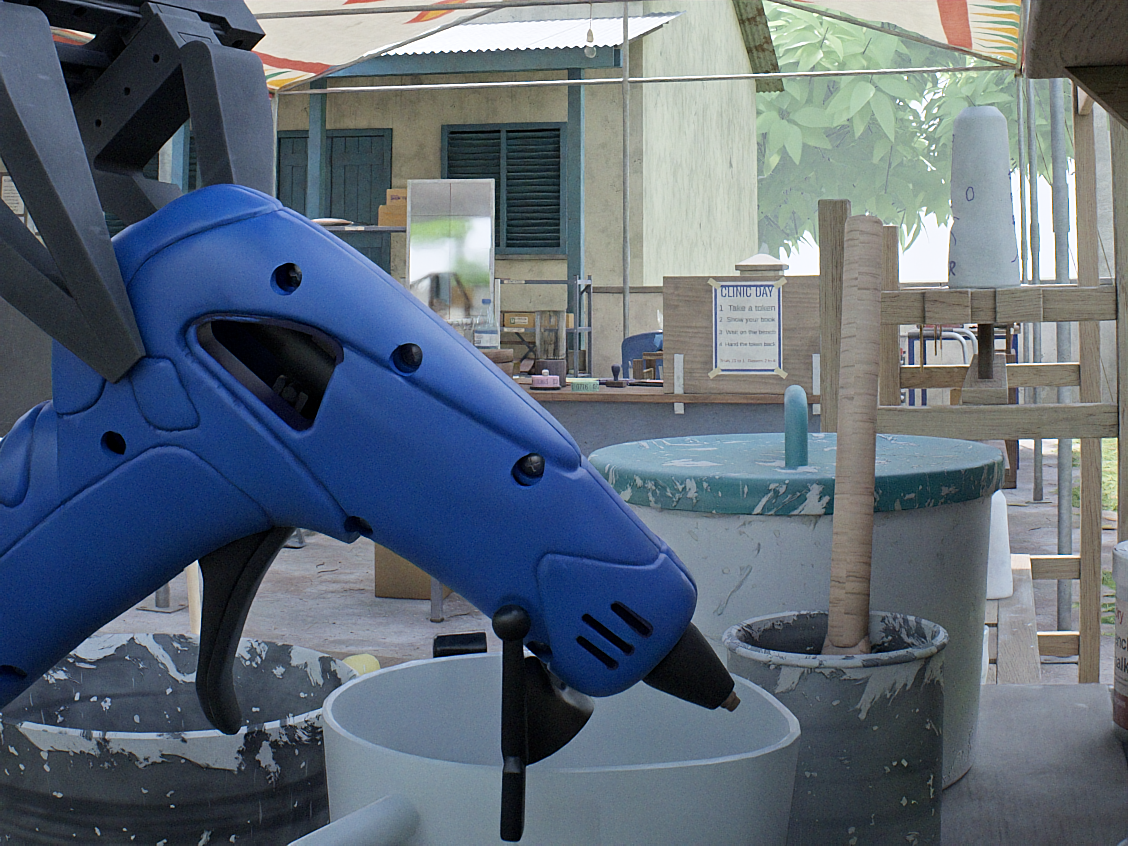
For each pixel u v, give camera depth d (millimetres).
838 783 491
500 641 4392
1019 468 8378
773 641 567
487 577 287
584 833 304
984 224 2023
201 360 292
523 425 293
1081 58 809
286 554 5760
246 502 293
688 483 651
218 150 343
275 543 304
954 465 667
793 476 643
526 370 11582
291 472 290
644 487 667
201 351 292
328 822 476
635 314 11423
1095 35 732
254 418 291
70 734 429
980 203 2031
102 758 429
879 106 22698
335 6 9996
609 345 11431
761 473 668
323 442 289
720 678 296
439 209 9131
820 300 1949
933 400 10819
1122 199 1880
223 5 396
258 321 291
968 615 671
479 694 407
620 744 406
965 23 9366
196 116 349
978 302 1909
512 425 292
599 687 288
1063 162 4228
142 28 362
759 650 513
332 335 291
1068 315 1881
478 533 286
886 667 500
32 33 296
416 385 290
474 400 291
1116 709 718
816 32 23390
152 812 430
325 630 4470
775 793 322
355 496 290
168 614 4578
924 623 549
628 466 685
